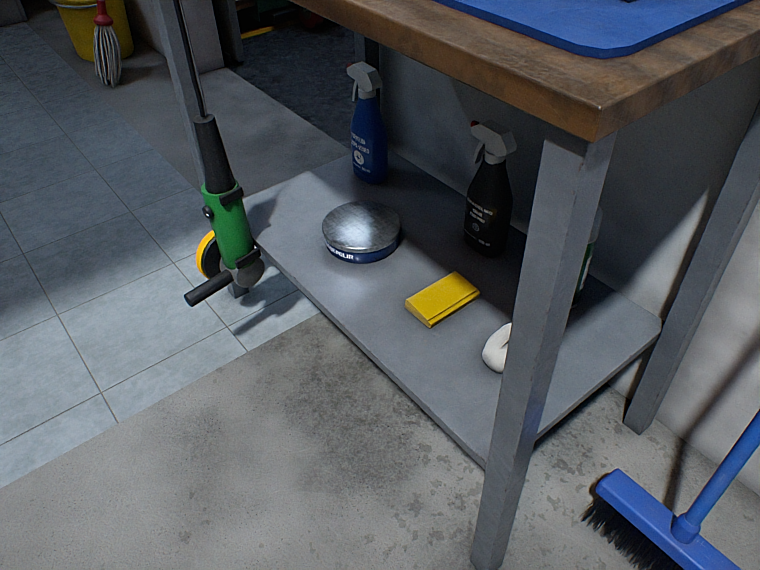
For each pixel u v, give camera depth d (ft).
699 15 1.720
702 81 1.649
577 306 3.572
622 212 3.502
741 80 2.679
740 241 3.011
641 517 3.147
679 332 3.306
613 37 1.611
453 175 4.592
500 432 2.458
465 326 3.468
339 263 3.891
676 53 1.596
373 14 1.878
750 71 2.634
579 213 1.667
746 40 1.692
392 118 4.895
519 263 3.865
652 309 3.639
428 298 3.534
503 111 3.895
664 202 3.254
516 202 4.172
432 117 4.488
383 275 3.800
